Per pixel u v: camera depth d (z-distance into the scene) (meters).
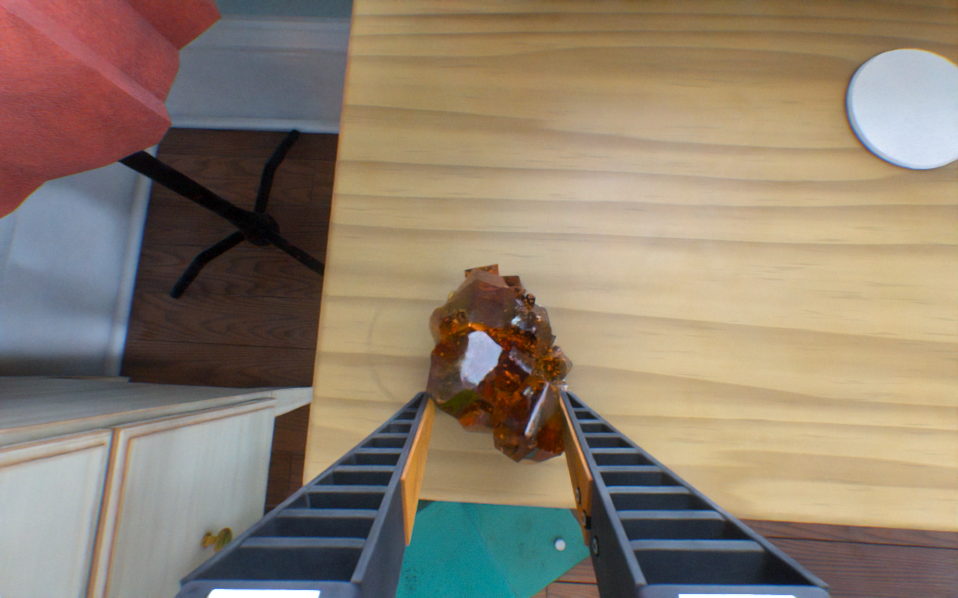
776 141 0.198
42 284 0.780
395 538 0.099
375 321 0.190
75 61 0.250
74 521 0.359
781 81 0.202
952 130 0.194
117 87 0.274
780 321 0.186
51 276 0.795
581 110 0.202
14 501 0.312
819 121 0.199
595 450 0.115
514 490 0.179
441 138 0.202
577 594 0.849
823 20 0.207
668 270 0.191
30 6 0.231
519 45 0.208
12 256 0.729
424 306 0.191
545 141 0.201
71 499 0.356
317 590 0.073
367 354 0.188
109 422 0.412
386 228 0.196
